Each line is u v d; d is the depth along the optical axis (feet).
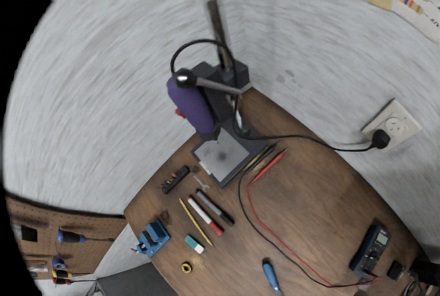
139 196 1.279
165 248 1.109
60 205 0.445
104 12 0.221
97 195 0.837
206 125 0.818
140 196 1.279
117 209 1.158
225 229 1.182
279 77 1.230
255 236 1.158
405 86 0.476
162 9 0.466
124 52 0.491
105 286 1.196
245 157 1.321
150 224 1.037
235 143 1.367
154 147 1.194
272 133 1.460
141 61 0.622
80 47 0.237
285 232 1.161
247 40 1.103
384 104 0.660
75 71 0.290
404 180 0.839
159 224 1.152
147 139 1.071
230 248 1.125
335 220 1.169
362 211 1.174
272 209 1.230
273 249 1.115
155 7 0.425
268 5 0.677
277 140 1.434
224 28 0.471
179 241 1.139
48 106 0.207
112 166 0.880
